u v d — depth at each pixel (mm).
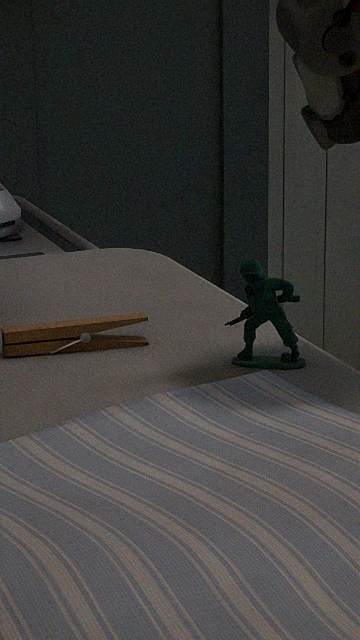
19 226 982
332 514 471
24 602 412
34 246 958
